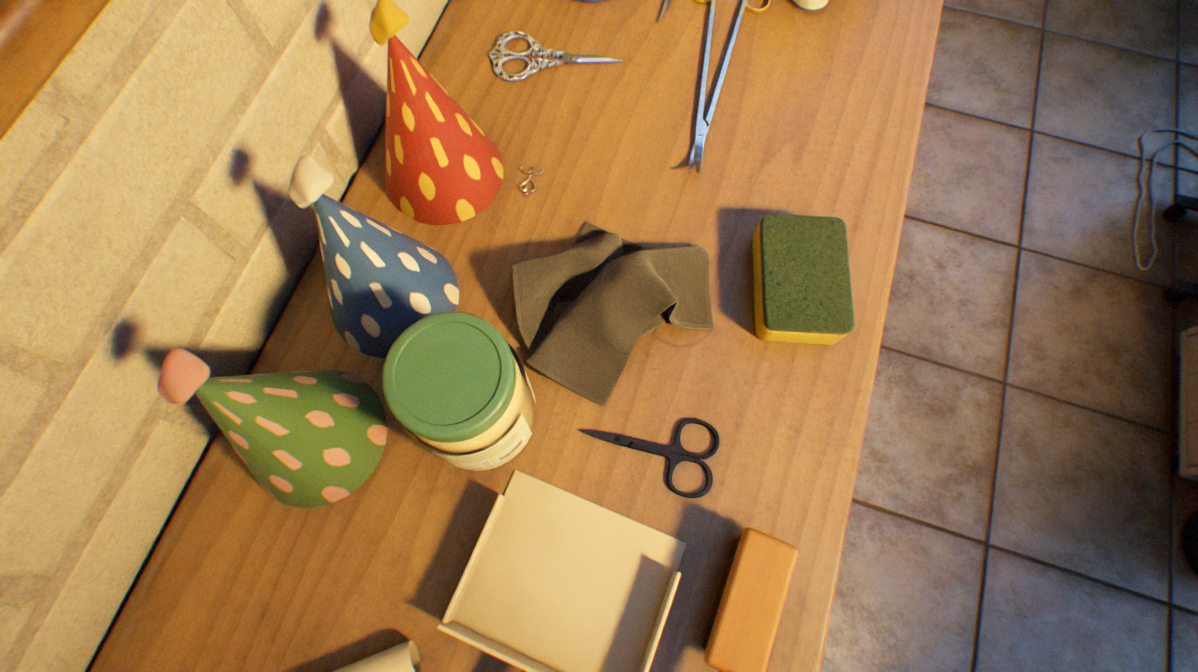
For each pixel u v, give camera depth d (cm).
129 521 41.2
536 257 47.1
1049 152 151.0
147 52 32.4
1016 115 154.8
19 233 28.9
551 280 47.6
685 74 57.3
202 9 34.5
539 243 51.4
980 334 135.1
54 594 37.1
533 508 44.1
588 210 52.5
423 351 35.2
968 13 166.1
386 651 39.8
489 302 49.6
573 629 41.4
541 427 46.2
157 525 43.9
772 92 56.6
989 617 116.0
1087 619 115.8
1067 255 141.5
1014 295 138.5
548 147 54.6
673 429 46.1
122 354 36.5
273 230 46.2
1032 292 138.4
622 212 52.4
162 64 33.1
